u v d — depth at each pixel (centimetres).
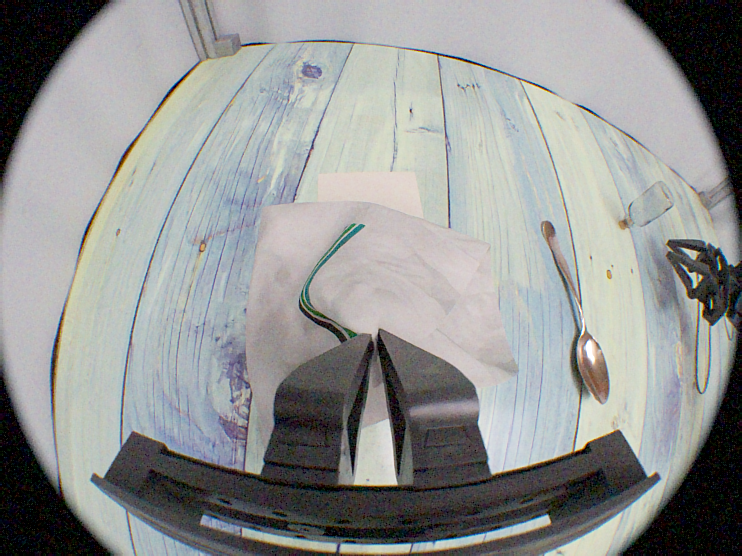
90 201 23.5
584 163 31.7
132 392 18.8
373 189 26.7
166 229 24.3
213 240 24.2
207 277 23.0
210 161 27.4
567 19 22.8
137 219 24.6
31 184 12.8
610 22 18.1
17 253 12.0
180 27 26.8
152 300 21.9
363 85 32.8
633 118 34.1
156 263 23.1
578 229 27.3
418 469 5.4
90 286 21.6
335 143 28.6
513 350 22.4
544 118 34.3
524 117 33.5
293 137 28.8
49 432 13.9
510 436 19.8
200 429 18.6
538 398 21.0
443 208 26.6
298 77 33.2
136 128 28.4
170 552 13.0
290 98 31.3
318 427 6.6
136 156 27.8
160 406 18.8
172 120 30.1
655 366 22.0
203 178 26.5
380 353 13.1
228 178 26.6
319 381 7.5
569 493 5.4
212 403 19.5
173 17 23.8
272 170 27.1
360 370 9.4
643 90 26.5
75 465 14.0
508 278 24.6
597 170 31.7
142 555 11.7
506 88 36.1
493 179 28.4
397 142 29.2
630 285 25.5
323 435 6.3
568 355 22.3
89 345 19.5
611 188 30.8
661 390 20.8
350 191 26.4
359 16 32.5
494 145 30.4
